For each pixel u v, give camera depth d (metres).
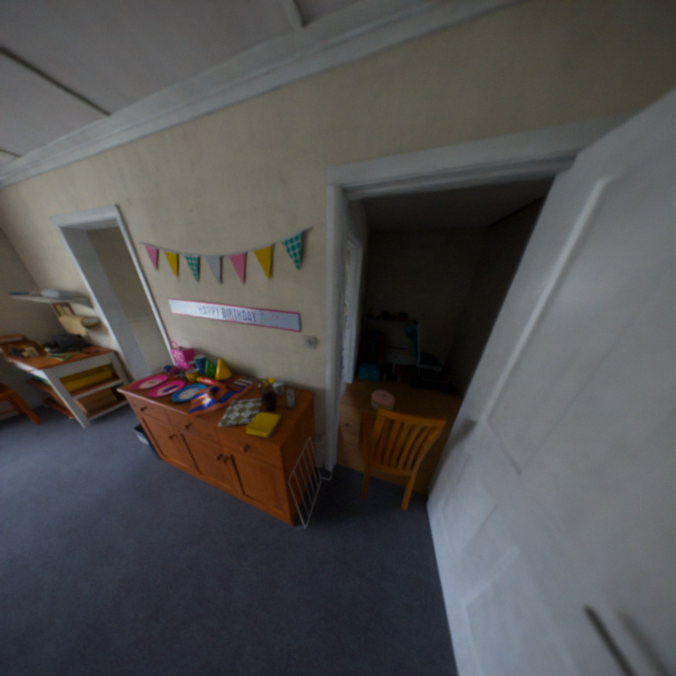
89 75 0.656
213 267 1.022
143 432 1.406
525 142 0.494
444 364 3.010
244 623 0.762
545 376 0.490
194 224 0.966
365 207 1.745
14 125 0.885
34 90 0.714
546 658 0.400
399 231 2.519
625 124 0.384
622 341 0.343
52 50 0.586
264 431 0.791
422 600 0.828
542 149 0.492
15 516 1.080
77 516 1.087
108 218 1.164
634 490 0.306
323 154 0.666
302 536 1.026
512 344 0.620
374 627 0.760
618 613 0.306
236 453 0.927
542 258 0.546
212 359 1.369
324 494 1.231
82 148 1.002
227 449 0.943
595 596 0.333
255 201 0.813
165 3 0.479
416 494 1.244
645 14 0.388
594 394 0.375
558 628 0.384
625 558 0.306
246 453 0.890
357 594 0.839
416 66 0.517
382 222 2.163
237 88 0.664
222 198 0.859
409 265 2.637
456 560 0.775
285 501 0.949
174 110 0.763
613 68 0.422
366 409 2.068
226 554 0.952
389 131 0.586
